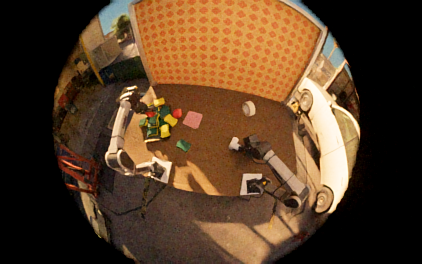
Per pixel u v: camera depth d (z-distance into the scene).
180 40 0.609
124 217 0.784
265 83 0.824
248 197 1.158
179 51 0.703
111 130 1.648
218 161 0.661
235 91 0.989
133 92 0.379
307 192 0.158
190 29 0.521
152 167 0.446
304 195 0.156
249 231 0.817
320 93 1.208
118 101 2.090
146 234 0.702
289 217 0.792
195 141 0.729
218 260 0.482
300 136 1.638
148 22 0.422
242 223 0.924
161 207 1.051
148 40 0.581
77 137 1.402
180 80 0.994
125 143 0.691
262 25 0.381
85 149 1.287
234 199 1.159
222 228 0.901
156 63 0.815
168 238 0.741
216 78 0.915
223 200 1.159
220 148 0.706
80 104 2.287
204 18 0.432
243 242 0.697
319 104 1.273
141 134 0.742
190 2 0.312
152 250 0.497
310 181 1.076
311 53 0.349
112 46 1.661
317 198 0.716
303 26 0.209
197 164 0.649
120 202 0.934
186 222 0.955
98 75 2.005
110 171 1.200
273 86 0.820
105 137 1.548
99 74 2.043
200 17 0.426
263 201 1.089
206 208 1.096
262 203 1.073
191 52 0.708
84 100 2.397
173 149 0.695
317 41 0.219
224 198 1.175
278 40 0.430
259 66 0.695
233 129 0.780
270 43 0.482
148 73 0.882
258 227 0.834
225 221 0.969
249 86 0.910
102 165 1.217
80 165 1.007
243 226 0.890
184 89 0.991
